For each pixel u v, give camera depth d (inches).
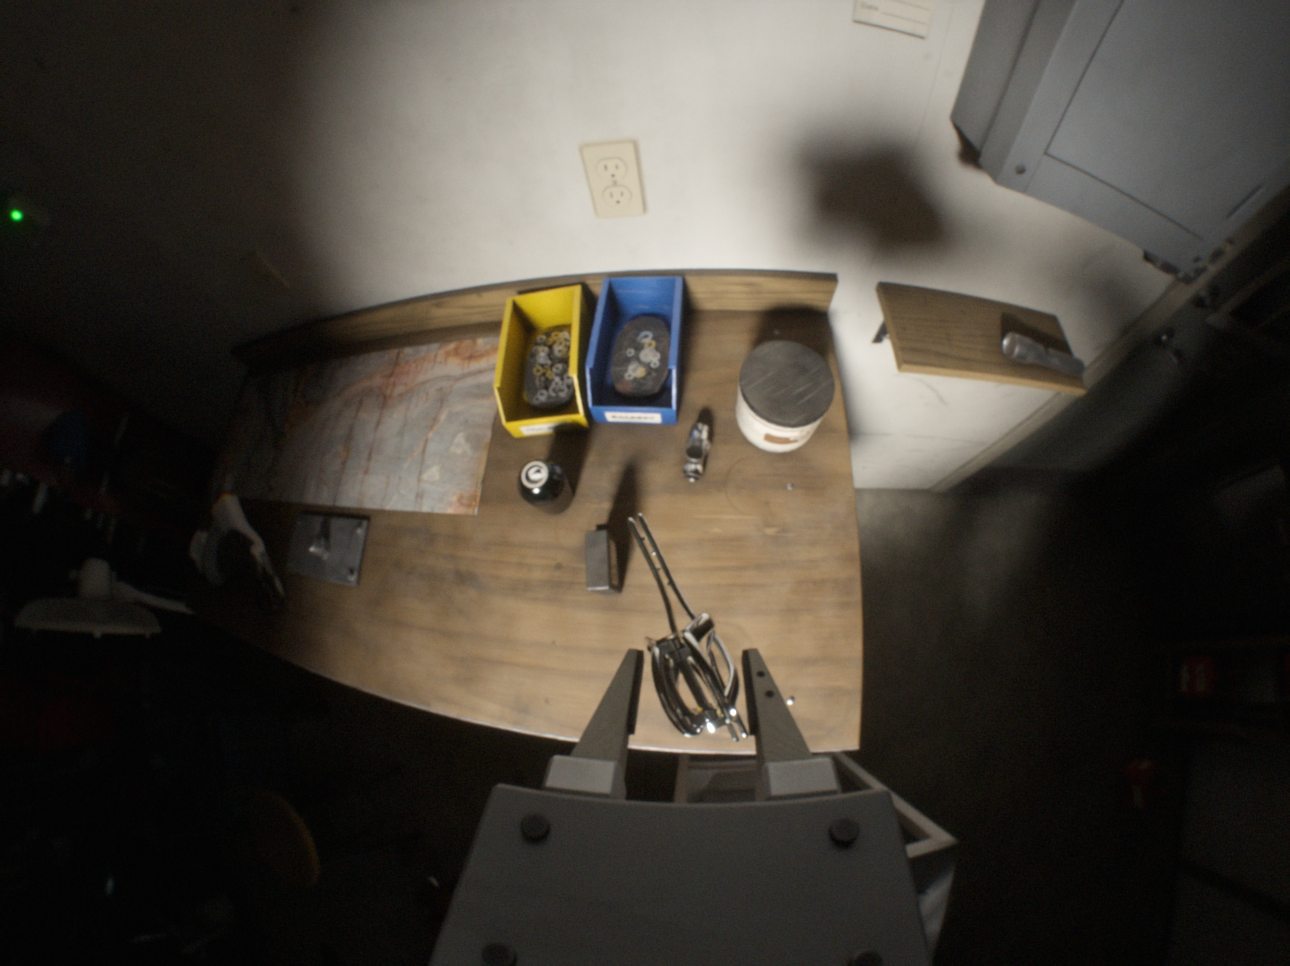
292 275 20.97
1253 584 16.68
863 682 46.27
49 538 51.53
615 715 4.44
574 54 11.00
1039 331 18.78
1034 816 33.25
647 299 23.15
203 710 43.37
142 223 11.94
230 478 24.98
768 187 16.60
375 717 50.99
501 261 22.00
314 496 23.28
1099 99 4.48
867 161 14.17
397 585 20.63
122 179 8.52
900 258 19.08
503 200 17.94
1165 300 12.63
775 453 20.70
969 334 19.18
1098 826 28.13
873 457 44.78
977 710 41.99
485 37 9.84
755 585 18.69
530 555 20.39
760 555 19.12
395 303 24.39
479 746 48.69
